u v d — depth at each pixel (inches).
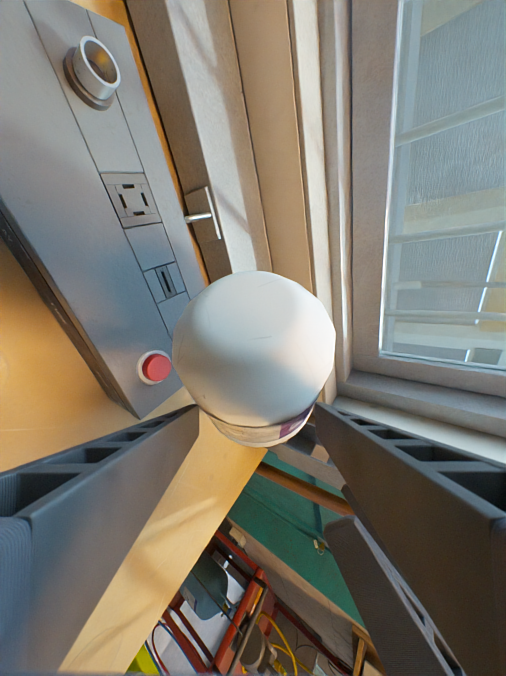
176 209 7.41
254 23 8.45
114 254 6.12
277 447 15.95
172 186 7.20
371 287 14.37
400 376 16.15
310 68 8.96
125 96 5.90
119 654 10.43
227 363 2.99
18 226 4.69
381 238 12.81
